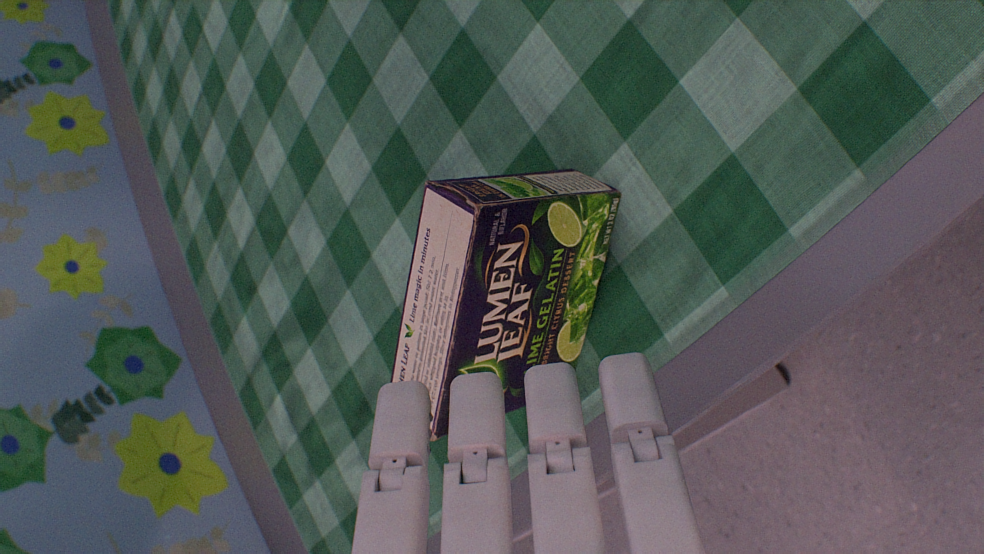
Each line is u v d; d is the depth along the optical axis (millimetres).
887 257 218
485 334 261
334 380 450
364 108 393
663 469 170
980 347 816
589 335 307
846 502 966
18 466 488
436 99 353
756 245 250
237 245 522
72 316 585
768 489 1054
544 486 171
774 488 1047
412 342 267
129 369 590
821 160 229
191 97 556
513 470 349
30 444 504
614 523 1273
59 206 633
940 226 205
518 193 253
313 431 479
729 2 243
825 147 227
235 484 587
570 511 164
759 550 1074
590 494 168
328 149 422
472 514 167
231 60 499
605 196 278
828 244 232
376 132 388
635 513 161
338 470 463
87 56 748
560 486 171
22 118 658
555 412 193
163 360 613
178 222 601
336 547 483
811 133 230
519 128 318
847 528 967
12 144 636
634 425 186
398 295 392
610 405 194
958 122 196
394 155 380
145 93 634
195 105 551
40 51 714
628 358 207
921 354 874
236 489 585
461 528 163
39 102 680
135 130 666
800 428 1009
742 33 241
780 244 243
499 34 319
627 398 194
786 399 1021
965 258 819
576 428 188
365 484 179
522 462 344
